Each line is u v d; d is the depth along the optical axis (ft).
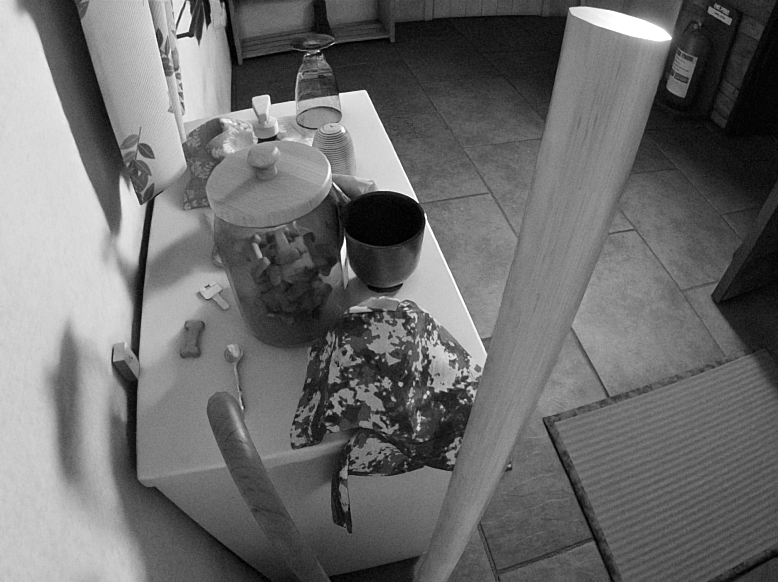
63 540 0.962
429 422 1.552
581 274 0.463
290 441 1.534
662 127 7.399
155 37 1.572
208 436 1.538
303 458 1.558
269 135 1.980
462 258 5.466
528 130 7.146
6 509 0.786
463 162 6.599
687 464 3.860
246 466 0.952
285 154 1.479
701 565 3.282
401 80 8.160
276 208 1.319
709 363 4.513
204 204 2.267
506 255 5.494
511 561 3.471
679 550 3.385
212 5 4.652
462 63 8.627
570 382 4.468
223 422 0.991
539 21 10.301
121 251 1.865
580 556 3.458
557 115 0.380
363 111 2.780
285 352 1.748
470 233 5.719
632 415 4.198
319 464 1.717
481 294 5.141
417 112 7.443
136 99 1.590
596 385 4.439
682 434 4.047
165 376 1.679
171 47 2.003
